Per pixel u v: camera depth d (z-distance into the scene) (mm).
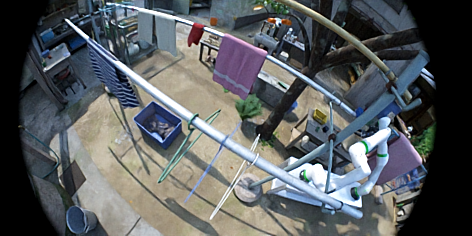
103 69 618
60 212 557
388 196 1636
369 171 702
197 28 850
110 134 1483
